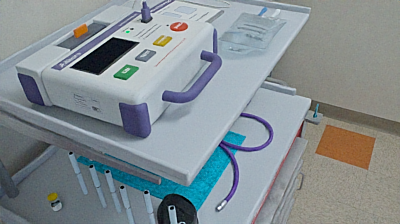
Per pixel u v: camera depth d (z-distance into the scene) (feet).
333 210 6.074
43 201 2.704
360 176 6.628
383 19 6.284
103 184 2.810
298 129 3.327
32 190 2.793
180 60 1.900
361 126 7.698
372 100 7.275
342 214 6.006
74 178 2.871
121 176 2.849
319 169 6.800
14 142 3.004
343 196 6.292
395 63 6.624
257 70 2.215
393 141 7.309
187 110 1.929
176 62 1.871
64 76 1.785
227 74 2.193
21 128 2.033
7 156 2.983
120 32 2.133
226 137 3.156
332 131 7.616
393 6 6.089
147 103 1.683
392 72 6.747
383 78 6.898
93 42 2.045
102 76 1.756
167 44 1.990
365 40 6.644
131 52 1.935
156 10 2.936
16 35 2.736
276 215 3.090
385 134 7.479
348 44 6.843
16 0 2.655
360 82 7.174
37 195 2.752
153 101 1.731
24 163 3.163
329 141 7.382
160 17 2.280
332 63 7.229
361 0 6.277
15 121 2.017
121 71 1.761
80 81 1.745
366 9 6.323
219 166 2.890
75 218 2.573
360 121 7.683
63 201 2.696
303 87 7.894
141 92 1.651
